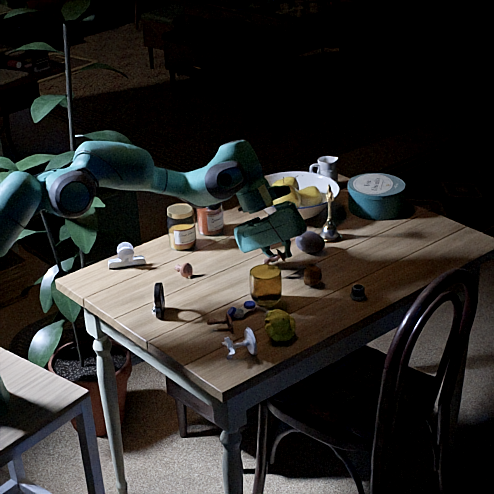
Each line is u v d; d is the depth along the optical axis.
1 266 4.063
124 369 3.117
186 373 2.197
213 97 6.046
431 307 2.165
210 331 2.311
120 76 6.595
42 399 2.398
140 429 3.256
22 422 2.325
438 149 5.099
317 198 2.762
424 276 2.452
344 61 5.781
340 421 2.426
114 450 2.858
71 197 2.171
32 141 5.657
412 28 6.107
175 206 2.651
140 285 2.524
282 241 2.439
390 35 6.297
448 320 3.665
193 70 5.845
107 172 2.249
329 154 5.116
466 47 5.807
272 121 5.218
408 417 2.442
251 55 5.435
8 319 3.933
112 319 2.401
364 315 2.316
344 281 2.460
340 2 5.527
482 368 3.382
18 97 4.505
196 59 5.775
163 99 6.086
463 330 2.361
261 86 5.160
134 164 2.265
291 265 2.551
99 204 2.733
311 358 2.336
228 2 5.792
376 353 2.696
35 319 3.915
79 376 3.112
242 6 5.675
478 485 2.872
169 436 3.212
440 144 5.166
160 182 2.420
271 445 2.667
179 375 2.352
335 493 2.909
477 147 5.100
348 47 5.744
